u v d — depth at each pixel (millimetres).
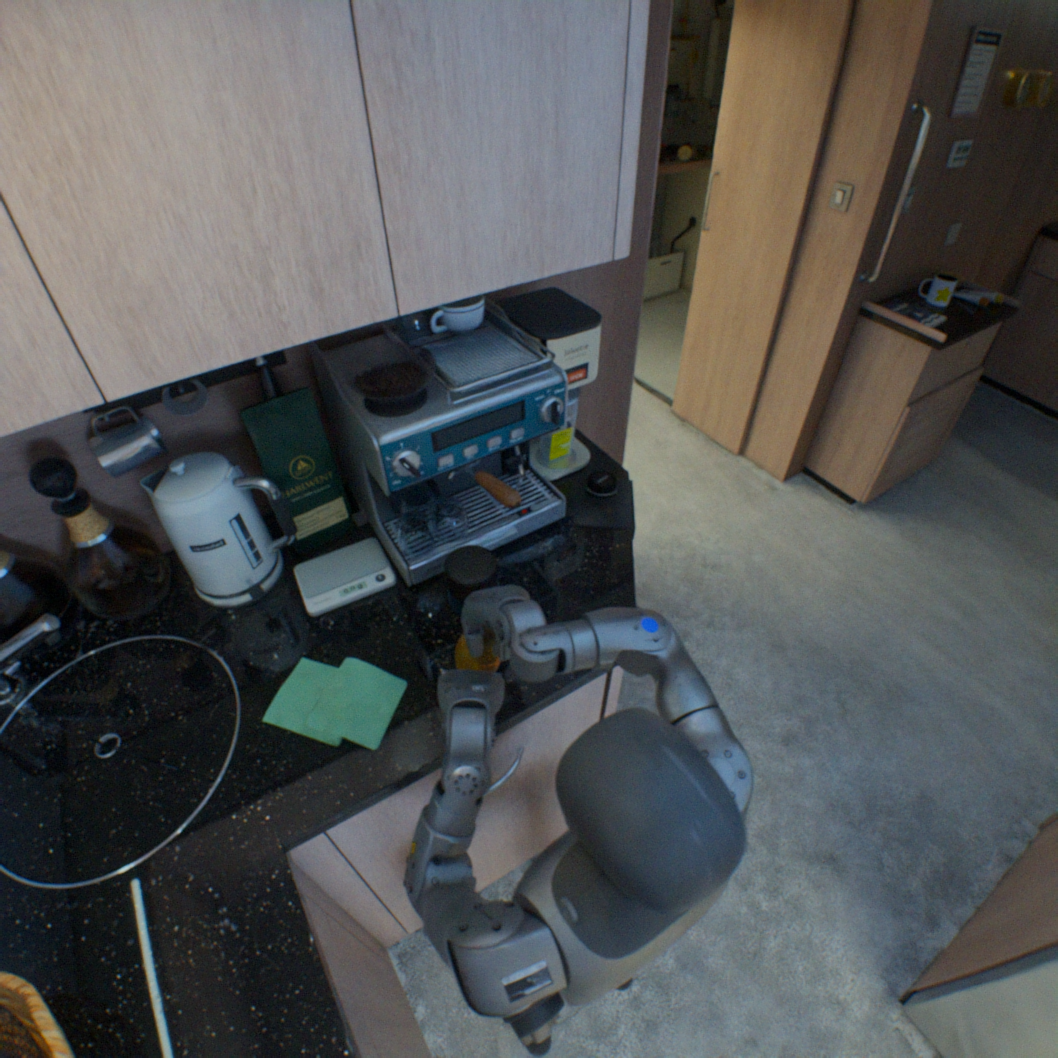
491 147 700
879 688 1834
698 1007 1250
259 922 676
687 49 3428
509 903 518
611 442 1776
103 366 618
